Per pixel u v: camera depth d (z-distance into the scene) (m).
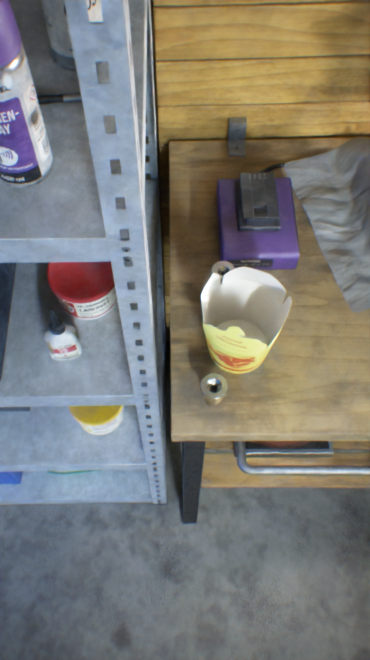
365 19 0.983
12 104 0.591
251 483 1.502
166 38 1.007
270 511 1.717
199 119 1.153
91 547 1.682
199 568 1.654
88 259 0.687
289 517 1.709
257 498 1.733
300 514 1.712
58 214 0.668
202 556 1.667
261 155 1.163
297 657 1.559
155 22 0.983
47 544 1.688
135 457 1.408
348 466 0.942
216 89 1.094
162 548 1.678
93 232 0.657
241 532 1.693
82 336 1.095
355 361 0.967
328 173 1.133
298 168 1.135
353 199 1.093
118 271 0.701
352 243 1.060
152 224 1.205
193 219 1.098
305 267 1.048
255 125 1.166
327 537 1.684
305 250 1.063
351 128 1.176
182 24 0.986
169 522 1.708
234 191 1.070
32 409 1.465
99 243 0.661
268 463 1.523
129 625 1.596
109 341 1.090
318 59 1.044
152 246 1.181
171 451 1.798
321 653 1.563
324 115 1.147
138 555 1.671
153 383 0.985
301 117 1.151
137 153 0.547
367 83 1.087
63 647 1.578
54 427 1.444
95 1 0.708
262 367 0.965
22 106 0.600
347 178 1.115
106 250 0.672
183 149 1.173
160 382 1.490
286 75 1.070
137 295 0.747
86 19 0.428
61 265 1.066
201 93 1.101
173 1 0.952
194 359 0.973
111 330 1.100
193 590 1.630
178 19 0.978
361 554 1.664
